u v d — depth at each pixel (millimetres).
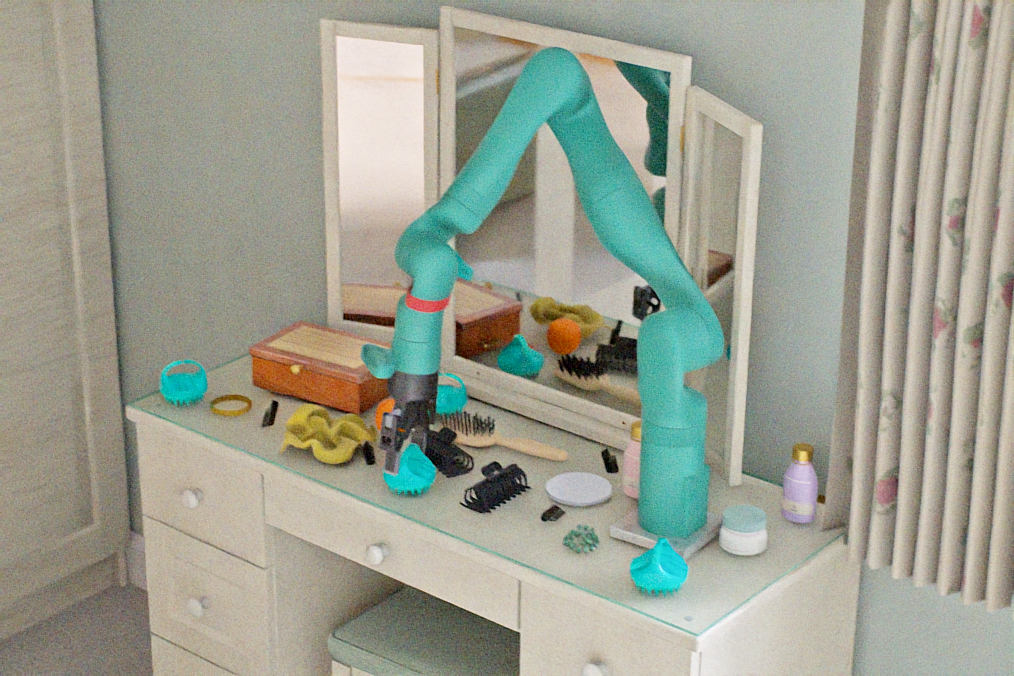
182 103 3770
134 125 3879
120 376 4151
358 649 3270
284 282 3737
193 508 3299
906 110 2643
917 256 2692
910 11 2624
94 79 3868
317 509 3133
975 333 2688
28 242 3847
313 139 3573
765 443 3129
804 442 3081
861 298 2772
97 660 4044
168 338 4010
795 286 3005
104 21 3843
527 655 2928
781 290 3023
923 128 2662
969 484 2783
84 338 4021
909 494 2829
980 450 2725
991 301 2642
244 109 3665
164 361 4041
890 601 3067
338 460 3145
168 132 3821
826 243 2947
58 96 3821
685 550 2871
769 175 2975
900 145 2661
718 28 2955
